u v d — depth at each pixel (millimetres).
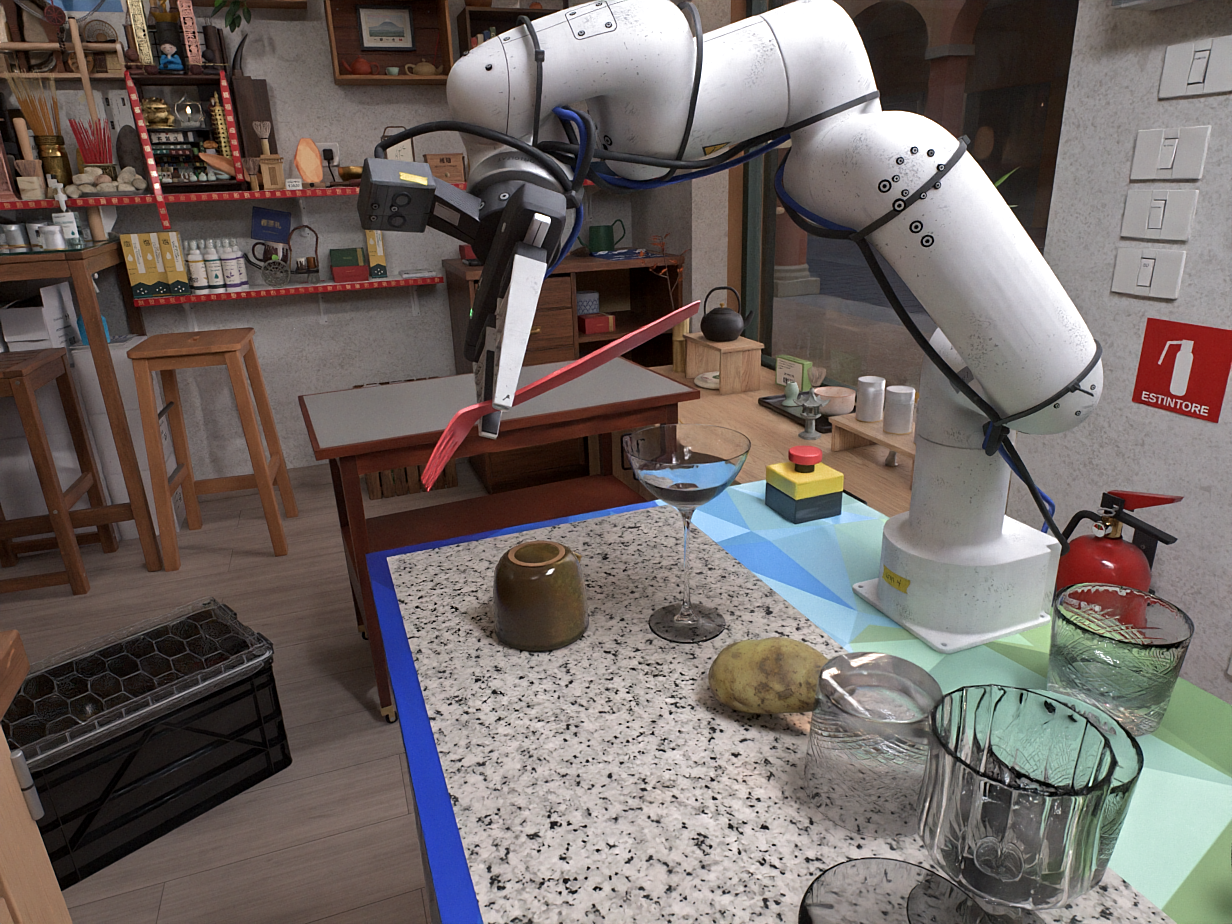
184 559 2723
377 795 1633
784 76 549
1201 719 590
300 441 3291
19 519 2463
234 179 2752
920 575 697
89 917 1377
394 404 1864
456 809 531
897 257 516
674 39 517
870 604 764
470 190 534
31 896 478
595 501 2165
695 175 618
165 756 1532
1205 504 1308
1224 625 1307
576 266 2896
